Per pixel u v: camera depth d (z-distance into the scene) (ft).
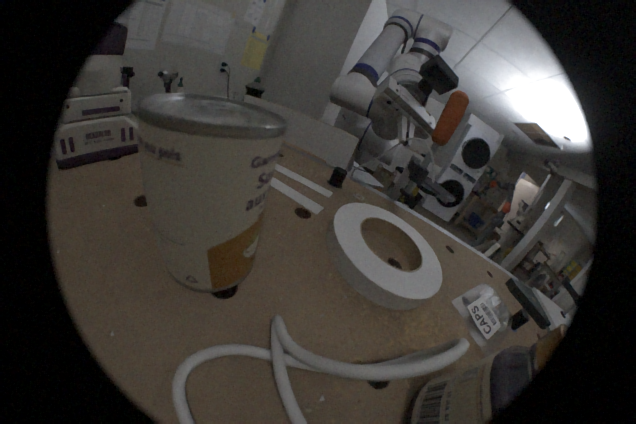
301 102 4.201
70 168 0.308
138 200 0.428
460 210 12.258
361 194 1.094
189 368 0.180
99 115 0.348
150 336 0.194
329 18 3.054
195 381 0.176
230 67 3.095
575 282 2.224
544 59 1.434
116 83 0.365
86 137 0.331
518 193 11.302
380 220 0.757
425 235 0.965
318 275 0.492
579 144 2.218
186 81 2.429
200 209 0.209
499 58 2.650
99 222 0.283
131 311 0.204
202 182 0.190
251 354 0.249
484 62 3.298
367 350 0.339
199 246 0.244
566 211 7.490
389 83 0.877
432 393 0.205
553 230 8.577
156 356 0.173
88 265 0.198
